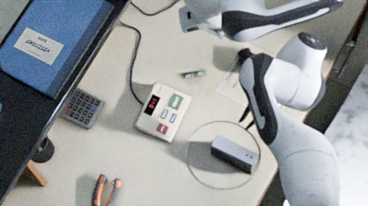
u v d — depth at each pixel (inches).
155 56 84.93
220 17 67.37
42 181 80.22
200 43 84.17
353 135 81.12
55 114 71.49
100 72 85.88
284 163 55.57
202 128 79.83
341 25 80.73
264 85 60.78
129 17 88.00
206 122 80.00
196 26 69.25
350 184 79.02
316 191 52.21
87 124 82.98
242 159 74.73
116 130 82.30
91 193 79.95
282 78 62.01
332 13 81.59
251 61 63.06
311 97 62.08
